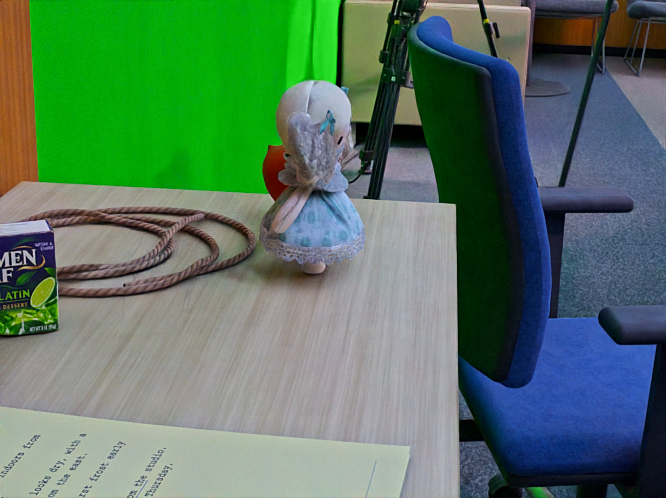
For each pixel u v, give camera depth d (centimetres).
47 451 63.0
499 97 147.6
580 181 460.8
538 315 157.7
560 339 197.1
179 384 72.0
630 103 610.4
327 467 61.9
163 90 182.4
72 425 65.9
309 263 90.7
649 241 391.1
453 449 65.2
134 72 164.3
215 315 82.8
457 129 155.5
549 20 751.6
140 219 102.1
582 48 754.3
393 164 477.6
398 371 74.7
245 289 87.8
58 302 84.3
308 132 84.2
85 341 77.8
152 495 59.0
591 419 169.5
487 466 244.5
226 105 238.1
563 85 646.1
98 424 66.1
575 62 726.9
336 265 93.4
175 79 190.3
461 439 184.4
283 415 68.5
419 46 162.8
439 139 163.2
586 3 670.0
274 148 103.0
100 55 147.2
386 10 479.8
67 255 93.9
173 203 108.3
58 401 69.4
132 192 111.3
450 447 65.4
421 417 68.7
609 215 418.2
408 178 457.8
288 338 79.3
